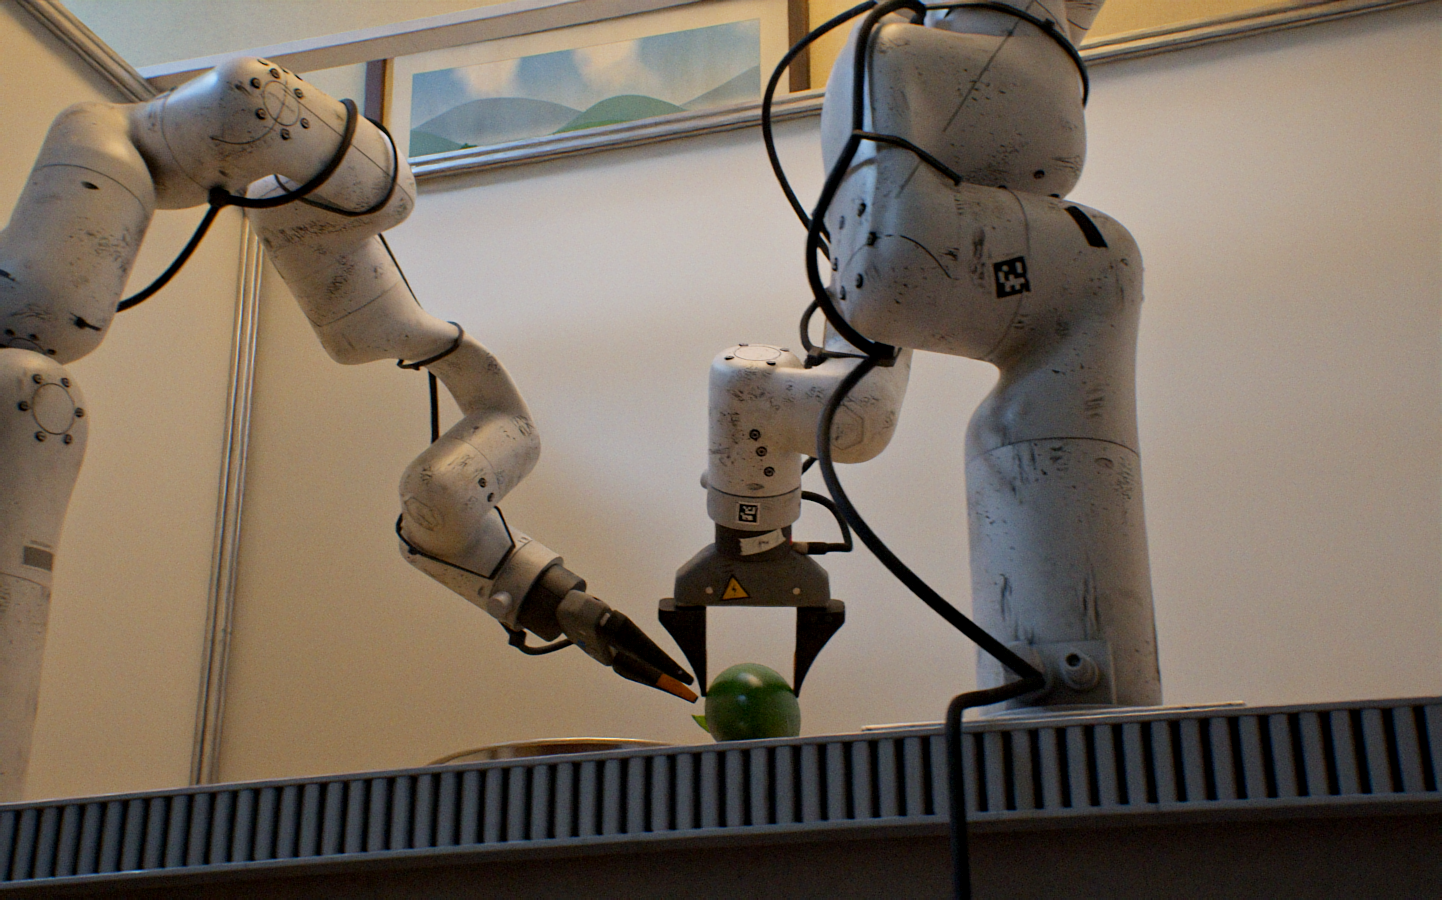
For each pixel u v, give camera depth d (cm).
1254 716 85.7
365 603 203.8
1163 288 188.4
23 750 121.8
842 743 91.0
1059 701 96.8
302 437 213.3
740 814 91.3
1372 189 185.5
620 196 211.3
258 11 242.8
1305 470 178.3
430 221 217.9
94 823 101.8
